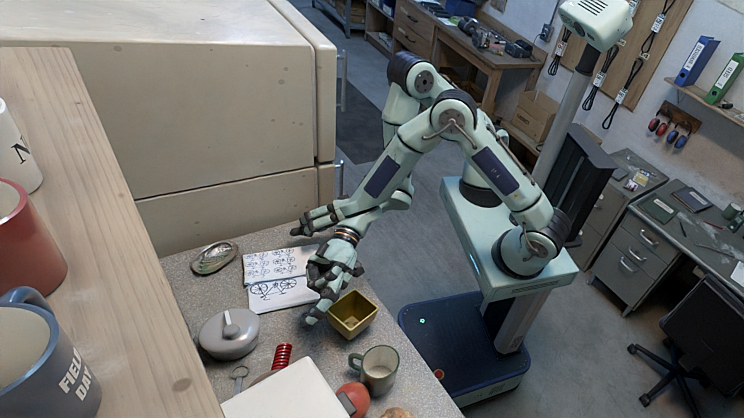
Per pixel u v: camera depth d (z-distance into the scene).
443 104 0.804
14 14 0.643
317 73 0.970
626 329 2.492
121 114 0.751
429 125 0.832
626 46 2.690
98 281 0.373
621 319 2.543
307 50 0.914
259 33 0.869
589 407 2.003
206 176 0.937
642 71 2.664
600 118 3.013
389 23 4.552
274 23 0.931
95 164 0.468
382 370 0.920
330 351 0.920
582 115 3.117
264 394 0.549
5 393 0.227
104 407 0.307
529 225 0.976
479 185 1.302
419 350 1.663
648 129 2.774
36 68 0.554
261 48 0.845
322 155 1.127
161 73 0.754
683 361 1.865
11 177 0.391
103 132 0.508
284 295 0.974
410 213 2.637
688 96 2.526
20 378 0.233
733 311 1.617
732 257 2.150
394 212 2.594
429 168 3.090
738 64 2.075
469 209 1.290
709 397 2.304
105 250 0.397
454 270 2.389
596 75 2.909
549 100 3.211
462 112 0.814
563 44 2.938
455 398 1.591
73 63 0.587
